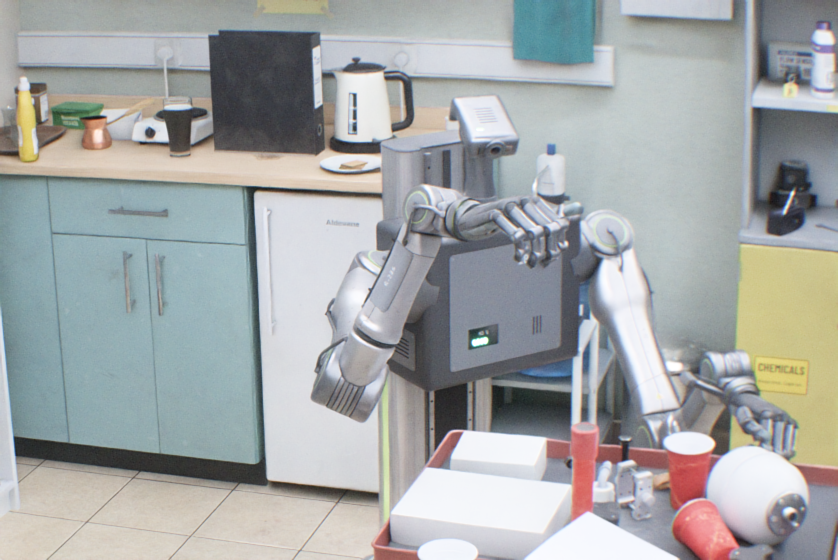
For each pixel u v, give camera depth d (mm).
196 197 4557
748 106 4185
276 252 4543
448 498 2706
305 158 4585
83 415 4923
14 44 5226
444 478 2776
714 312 4727
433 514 2656
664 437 3164
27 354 4925
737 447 4437
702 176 4611
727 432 4823
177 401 4790
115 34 5098
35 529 4672
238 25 4982
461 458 2833
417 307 3215
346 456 4668
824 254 4175
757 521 2523
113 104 5186
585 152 4718
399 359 3342
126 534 4616
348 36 4858
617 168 4698
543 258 2480
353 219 4429
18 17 5231
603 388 4932
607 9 4556
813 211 4423
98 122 4781
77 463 5071
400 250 2682
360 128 4581
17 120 4681
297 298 4565
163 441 4851
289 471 4751
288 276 4553
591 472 2467
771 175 4505
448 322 3251
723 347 4750
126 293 4684
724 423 4823
